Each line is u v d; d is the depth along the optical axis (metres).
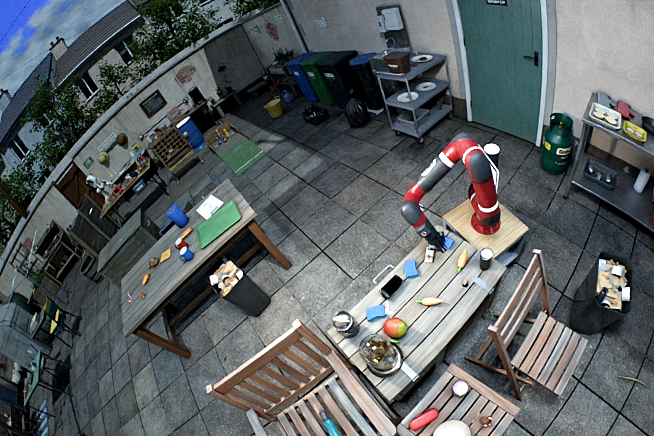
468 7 1.902
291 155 3.848
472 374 1.472
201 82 5.916
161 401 1.989
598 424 0.853
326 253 2.516
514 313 0.952
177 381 2.103
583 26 1.149
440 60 2.545
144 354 2.440
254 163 4.108
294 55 5.102
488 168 1.042
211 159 4.938
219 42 5.617
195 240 2.059
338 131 3.848
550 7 1.268
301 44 4.457
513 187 2.239
